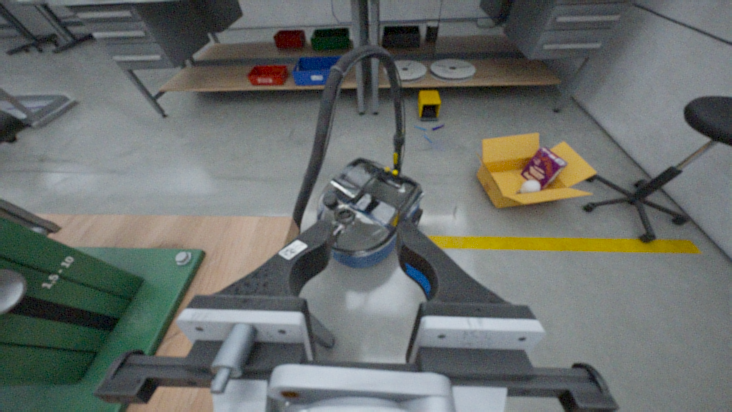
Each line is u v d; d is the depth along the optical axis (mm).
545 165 1363
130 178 1680
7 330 174
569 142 1734
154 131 2040
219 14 2283
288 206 1464
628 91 1626
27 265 184
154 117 2184
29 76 2899
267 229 326
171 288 268
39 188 1653
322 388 64
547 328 997
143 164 1770
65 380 206
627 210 1347
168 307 255
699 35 1264
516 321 83
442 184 1527
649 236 1193
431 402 64
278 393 66
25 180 1711
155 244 318
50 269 196
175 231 330
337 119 2043
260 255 302
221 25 2313
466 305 87
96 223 345
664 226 1275
